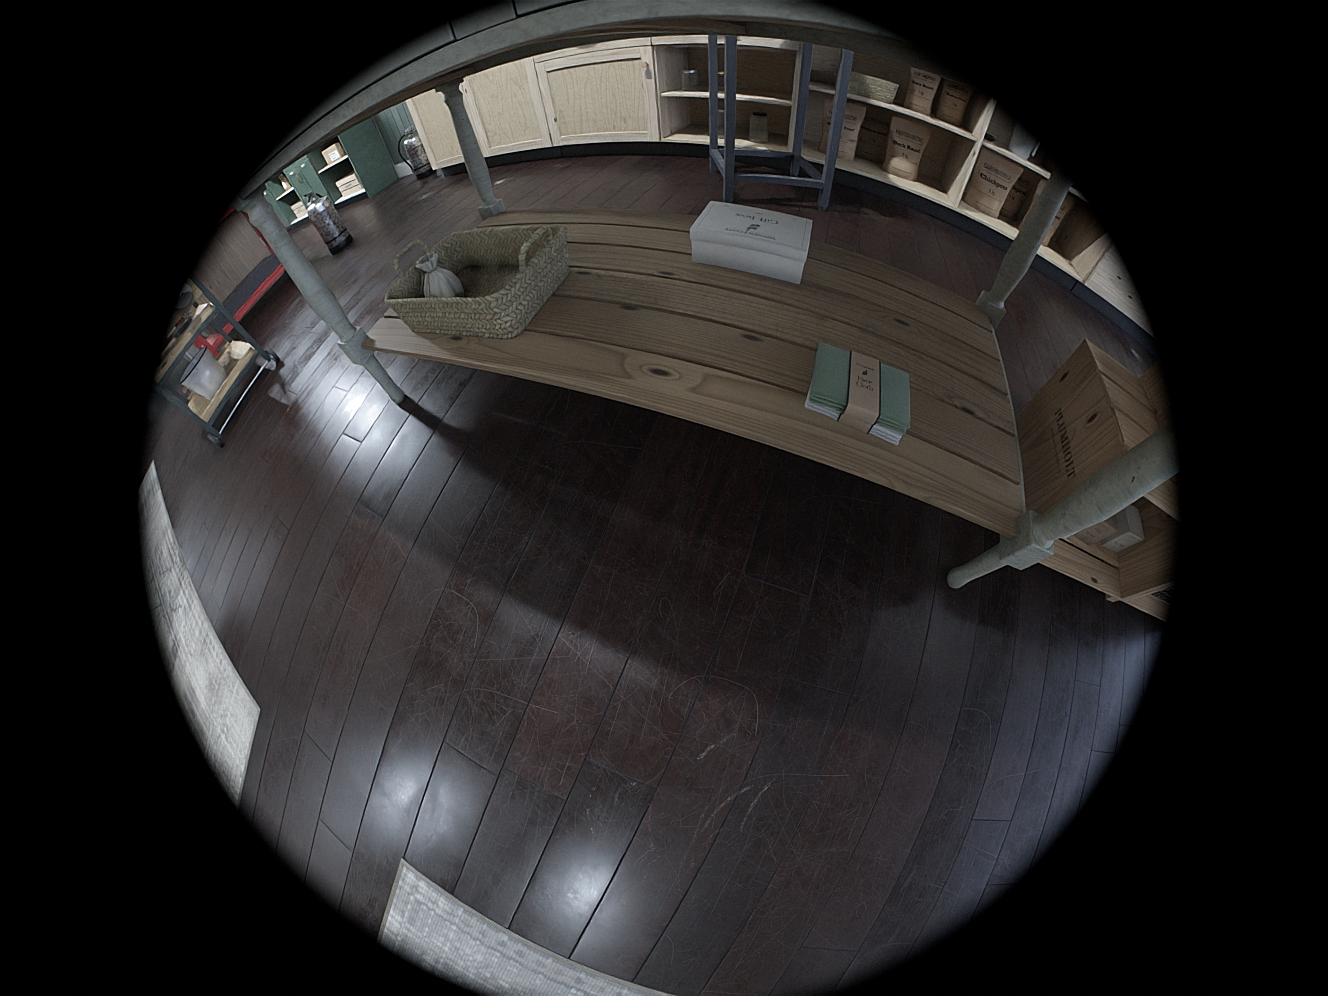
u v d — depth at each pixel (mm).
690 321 611
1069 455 466
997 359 565
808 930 371
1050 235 998
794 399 533
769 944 366
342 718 572
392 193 2069
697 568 679
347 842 444
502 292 526
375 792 507
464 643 643
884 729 530
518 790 528
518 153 1728
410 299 563
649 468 764
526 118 1432
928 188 1220
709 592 661
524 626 654
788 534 692
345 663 624
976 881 346
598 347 598
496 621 659
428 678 615
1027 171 908
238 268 1406
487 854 468
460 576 698
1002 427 497
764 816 491
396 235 1510
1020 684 511
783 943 364
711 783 525
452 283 639
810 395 499
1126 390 362
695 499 732
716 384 551
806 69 862
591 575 686
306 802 472
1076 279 1014
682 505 729
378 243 1517
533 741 568
